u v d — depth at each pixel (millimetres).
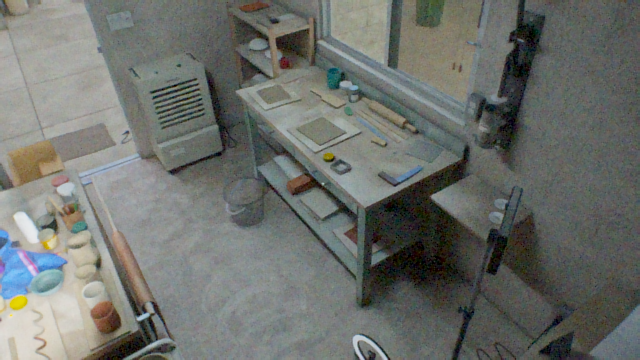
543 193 2115
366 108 2873
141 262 3099
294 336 2628
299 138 2615
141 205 3550
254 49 3635
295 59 3512
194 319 2738
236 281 2948
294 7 3390
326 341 2596
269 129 2920
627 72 1607
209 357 2544
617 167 1769
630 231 1825
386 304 2775
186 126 3722
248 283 2932
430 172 2356
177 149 3707
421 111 2623
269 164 3476
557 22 1750
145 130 3906
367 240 2389
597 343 1742
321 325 2677
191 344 2610
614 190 1816
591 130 1801
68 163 4013
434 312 2720
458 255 2850
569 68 1780
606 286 1942
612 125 1723
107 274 1927
